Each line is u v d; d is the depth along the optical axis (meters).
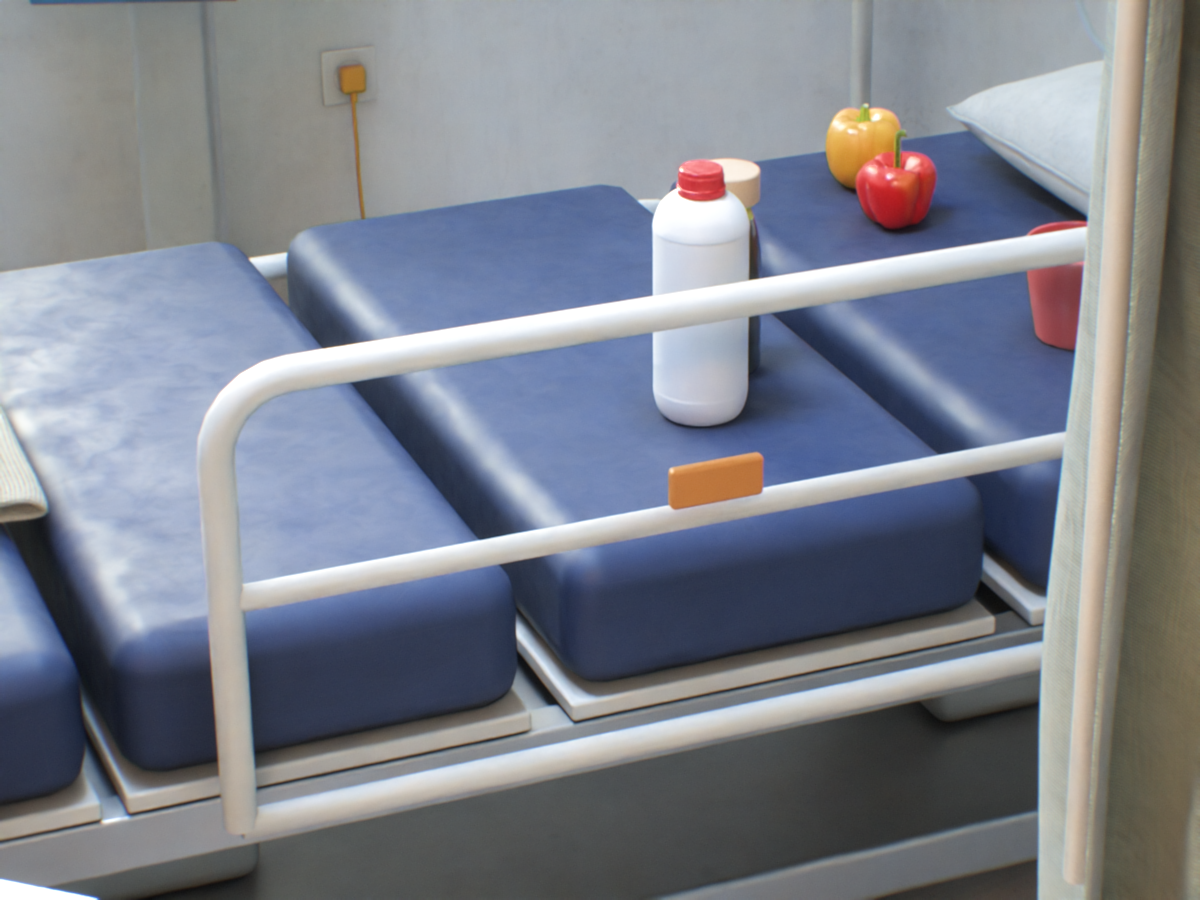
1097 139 1.110
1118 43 1.010
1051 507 2.696
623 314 2.385
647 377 2.870
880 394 2.950
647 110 4.807
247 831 2.437
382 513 2.615
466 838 2.931
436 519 2.603
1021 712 3.138
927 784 3.013
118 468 2.701
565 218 3.251
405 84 4.637
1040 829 1.210
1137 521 1.195
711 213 2.686
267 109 4.569
